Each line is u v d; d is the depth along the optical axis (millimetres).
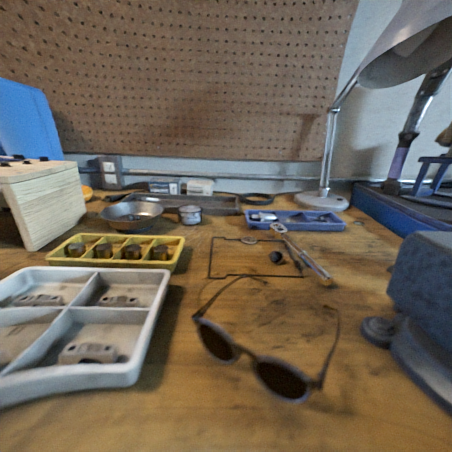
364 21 699
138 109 752
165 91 734
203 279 382
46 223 463
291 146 802
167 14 664
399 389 237
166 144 794
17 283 330
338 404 219
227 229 566
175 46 689
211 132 781
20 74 722
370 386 236
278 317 314
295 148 804
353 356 264
